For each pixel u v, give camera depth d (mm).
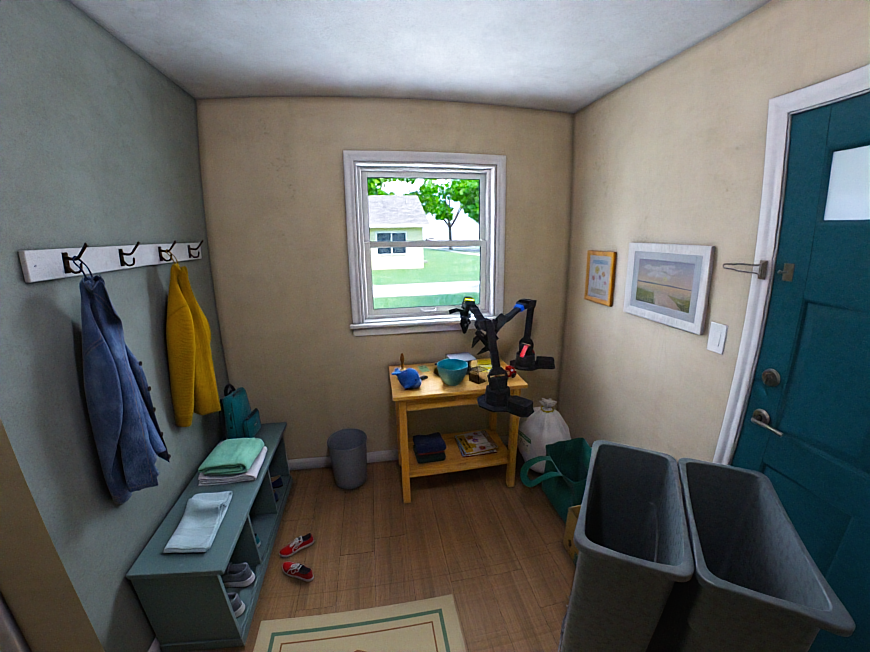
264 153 1856
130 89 1175
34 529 770
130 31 1052
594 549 735
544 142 2151
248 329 2060
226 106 1756
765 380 1053
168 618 1092
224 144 1801
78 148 945
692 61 1236
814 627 550
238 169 1847
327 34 1234
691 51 1231
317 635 1240
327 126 1890
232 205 1885
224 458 1564
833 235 847
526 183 2191
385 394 2332
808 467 930
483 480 2219
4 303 720
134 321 1238
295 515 1903
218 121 1766
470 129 2047
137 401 1011
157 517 1251
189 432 1585
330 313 2138
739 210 1140
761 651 602
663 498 1022
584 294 2206
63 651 869
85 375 919
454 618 1324
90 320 904
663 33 1161
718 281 1257
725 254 1217
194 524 1238
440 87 1784
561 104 1992
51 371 845
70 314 925
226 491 1421
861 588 796
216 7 996
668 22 1088
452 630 1273
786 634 573
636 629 745
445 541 1740
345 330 2180
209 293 1905
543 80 1673
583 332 2240
